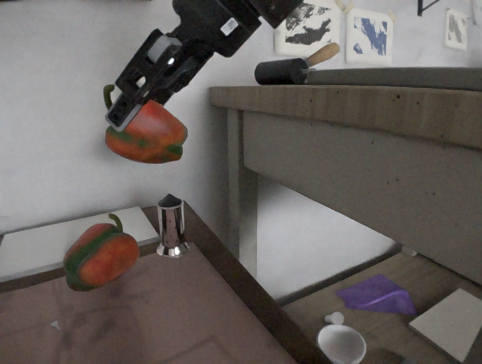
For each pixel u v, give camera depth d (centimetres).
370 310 82.0
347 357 65.8
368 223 32.6
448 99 19.4
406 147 26.9
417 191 26.5
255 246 67.0
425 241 26.5
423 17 86.5
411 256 108.2
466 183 22.3
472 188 21.9
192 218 53.7
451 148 23.0
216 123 63.9
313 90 32.0
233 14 22.4
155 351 25.9
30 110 46.5
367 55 78.6
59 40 45.4
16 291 33.1
